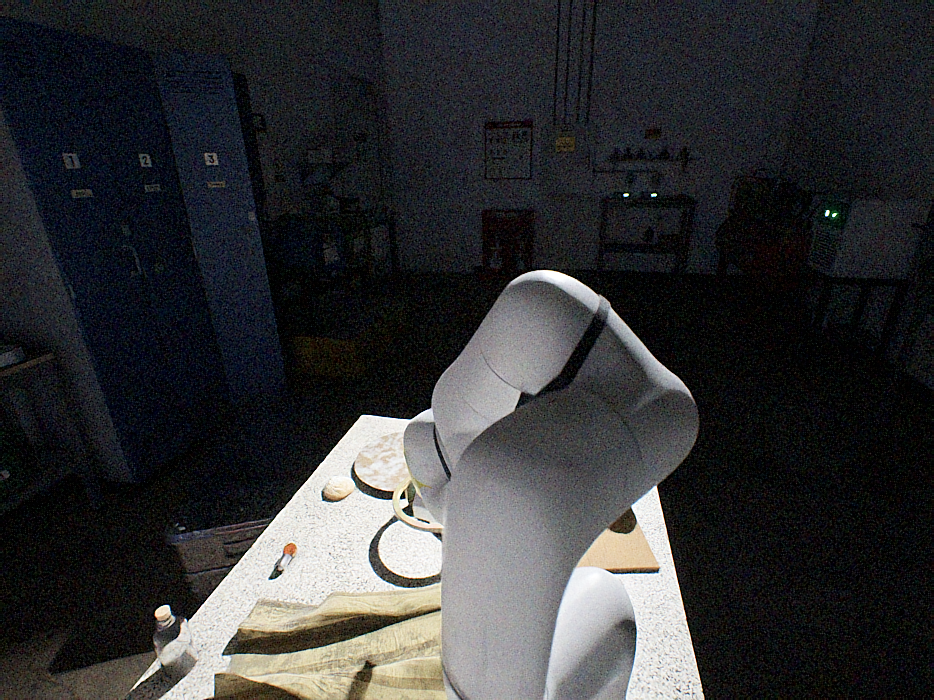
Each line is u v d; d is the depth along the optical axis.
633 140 4.767
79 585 1.578
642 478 0.244
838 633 1.371
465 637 0.251
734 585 1.529
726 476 2.046
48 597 1.536
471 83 4.917
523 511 0.207
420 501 0.541
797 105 4.349
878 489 1.948
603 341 0.284
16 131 1.446
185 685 0.579
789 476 2.037
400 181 5.476
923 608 1.440
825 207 2.916
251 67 3.084
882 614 1.424
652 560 0.736
